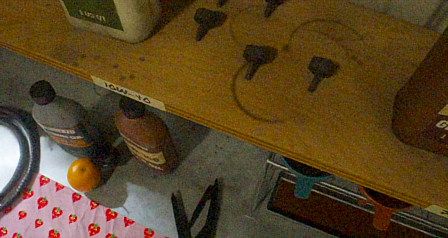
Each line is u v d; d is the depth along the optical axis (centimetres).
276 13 38.4
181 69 34.8
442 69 23.0
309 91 33.1
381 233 68.1
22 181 72.7
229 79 34.1
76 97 84.9
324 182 51.5
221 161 76.6
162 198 72.7
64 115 61.8
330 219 69.8
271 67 34.8
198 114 32.3
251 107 32.6
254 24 37.6
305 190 46.3
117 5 31.4
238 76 34.3
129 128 60.7
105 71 34.8
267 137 31.1
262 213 71.0
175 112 33.9
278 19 38.0
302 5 39.0
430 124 26.7
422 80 26.0
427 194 28.3
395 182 28.9
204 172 75.4
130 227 69.6
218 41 36.5
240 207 71.7
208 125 33.3
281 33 37.0
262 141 31.4
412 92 27.7
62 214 70.8
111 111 82.9
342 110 32.4
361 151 30.4
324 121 31.8
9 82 87.5
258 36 36.8
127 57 35.6
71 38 37.0
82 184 68.6
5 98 85.1
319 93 33.3
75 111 63.3
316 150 30.5
